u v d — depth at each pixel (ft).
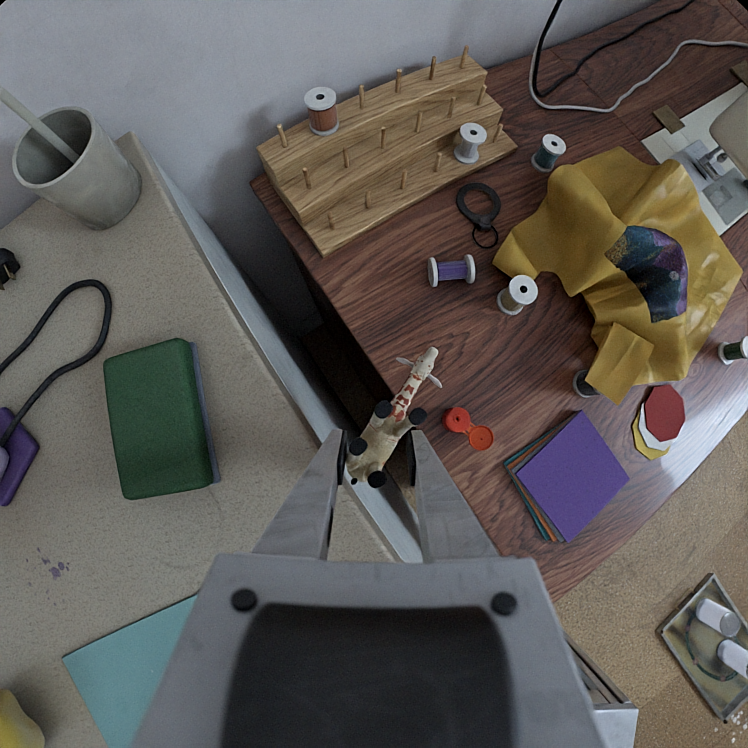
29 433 0.780
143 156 0.867
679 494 3.662
